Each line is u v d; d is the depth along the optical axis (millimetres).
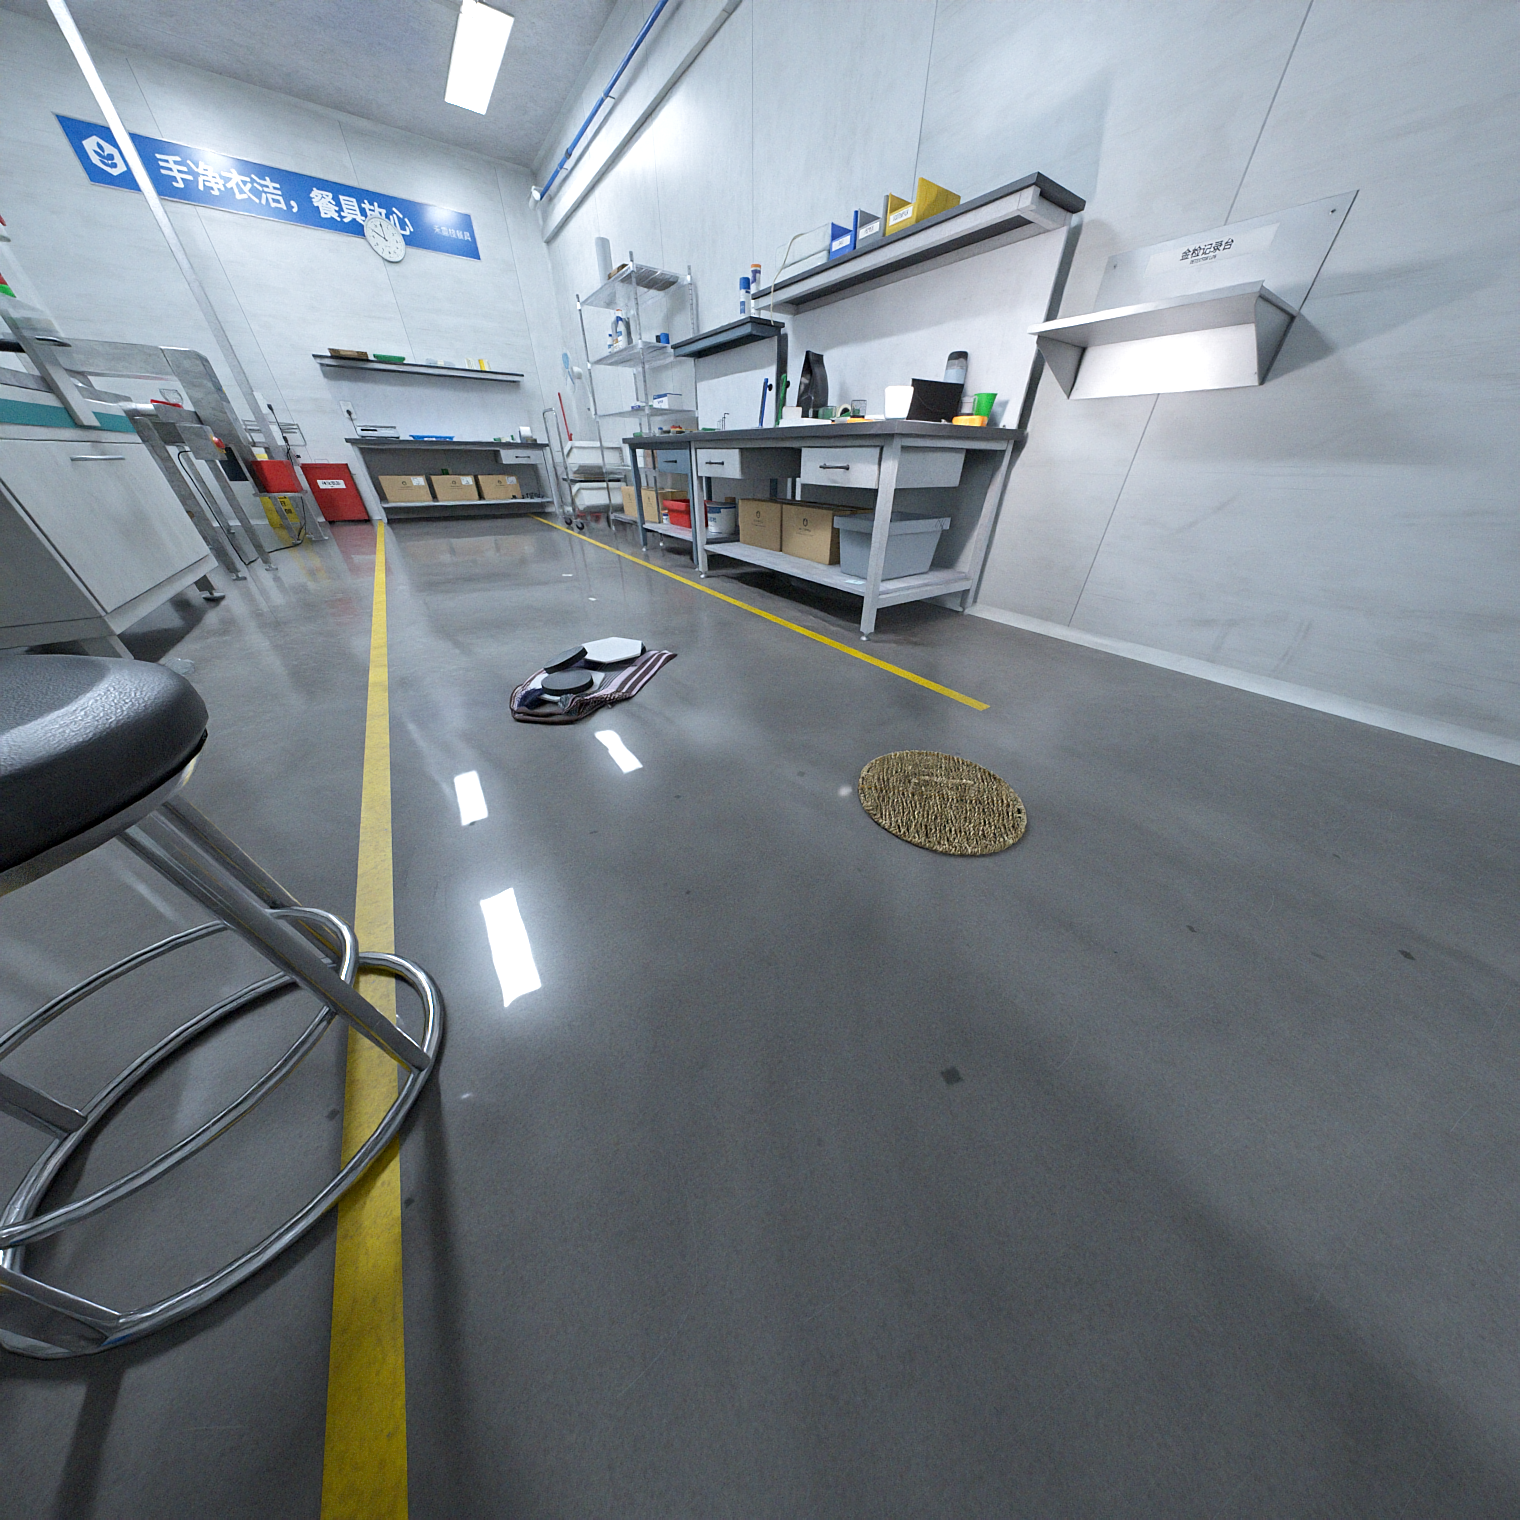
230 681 1468
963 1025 602
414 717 1284
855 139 2009
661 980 649
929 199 1629
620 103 3202
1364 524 1250
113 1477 330
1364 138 1081
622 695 1388
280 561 3066
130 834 309
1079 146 1464
